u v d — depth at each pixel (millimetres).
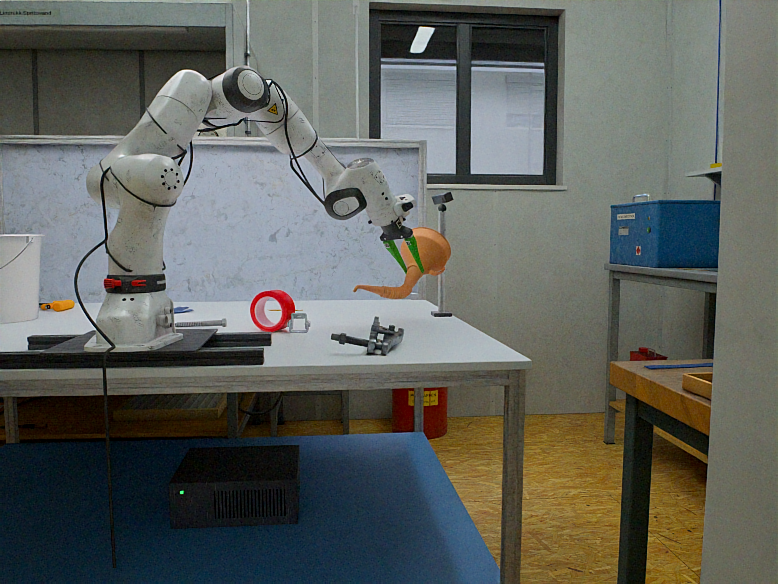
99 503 1873
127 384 1235
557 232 3579
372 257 2552
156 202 1247
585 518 2293
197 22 2458
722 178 537
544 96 3629
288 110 1534
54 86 3045
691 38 3338
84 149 2394
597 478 2677
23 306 1883
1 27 2536
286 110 1507
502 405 3639
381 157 2521
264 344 1468
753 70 493
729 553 527
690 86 3359
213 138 2415
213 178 2457
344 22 3376
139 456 2285
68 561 1529
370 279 2559
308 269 2528
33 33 2781
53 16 2407
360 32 3388
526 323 3609
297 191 2496
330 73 3393
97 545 1613
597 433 3297
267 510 1737
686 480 2643
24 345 1471
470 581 1454
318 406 3544
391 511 1833
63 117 3061
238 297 2507
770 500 477
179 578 1461
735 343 521
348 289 2552
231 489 1720
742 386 512
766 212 482
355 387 1277
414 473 2132
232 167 2461
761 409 489
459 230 3529
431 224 3512
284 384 1265
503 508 1360
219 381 1246
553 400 3663
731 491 526
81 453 2309
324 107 3406
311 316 2027
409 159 2534
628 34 3516
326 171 1733
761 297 488
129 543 1627
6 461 2214
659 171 3600
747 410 506
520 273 3580
